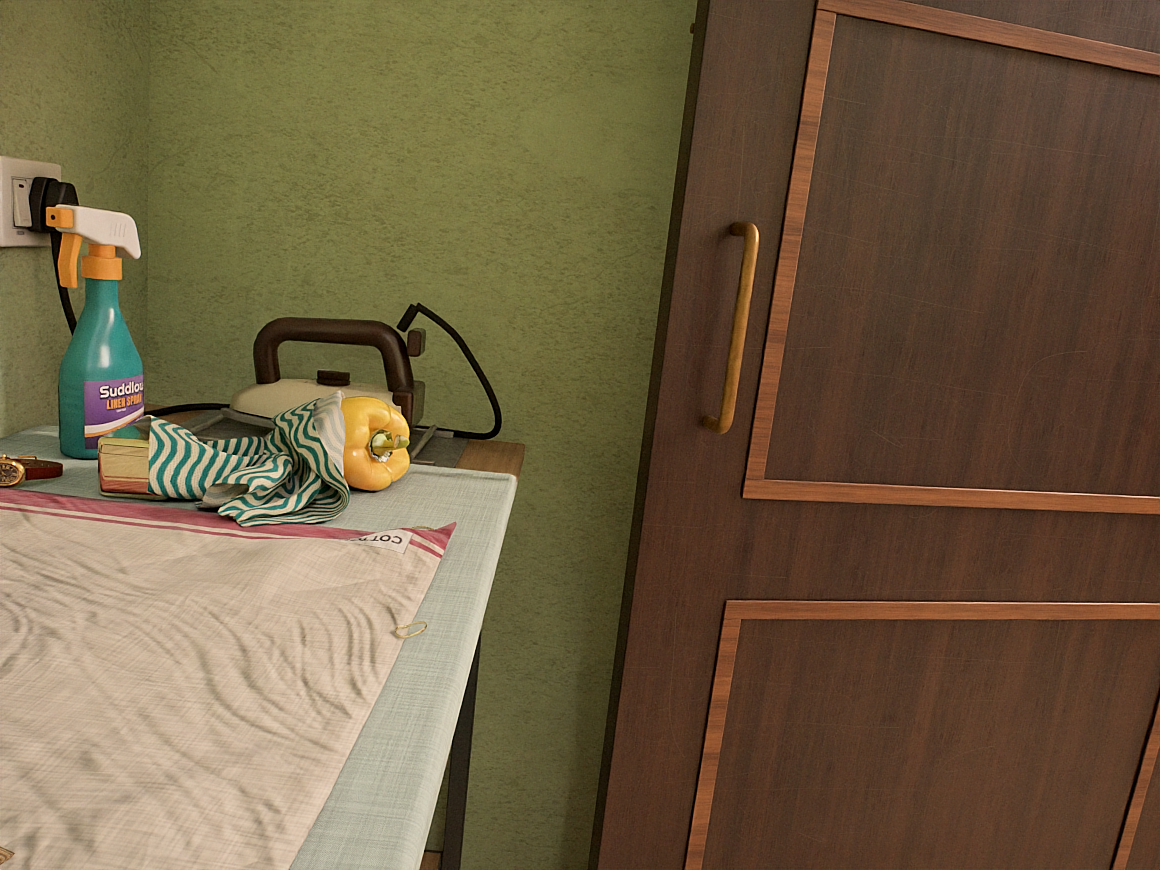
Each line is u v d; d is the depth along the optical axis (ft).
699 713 3.480
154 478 2.362
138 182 3.734
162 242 3.873
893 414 3.365
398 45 3.695
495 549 2.383
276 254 3.882
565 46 3.692
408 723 1.490
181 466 2.408
